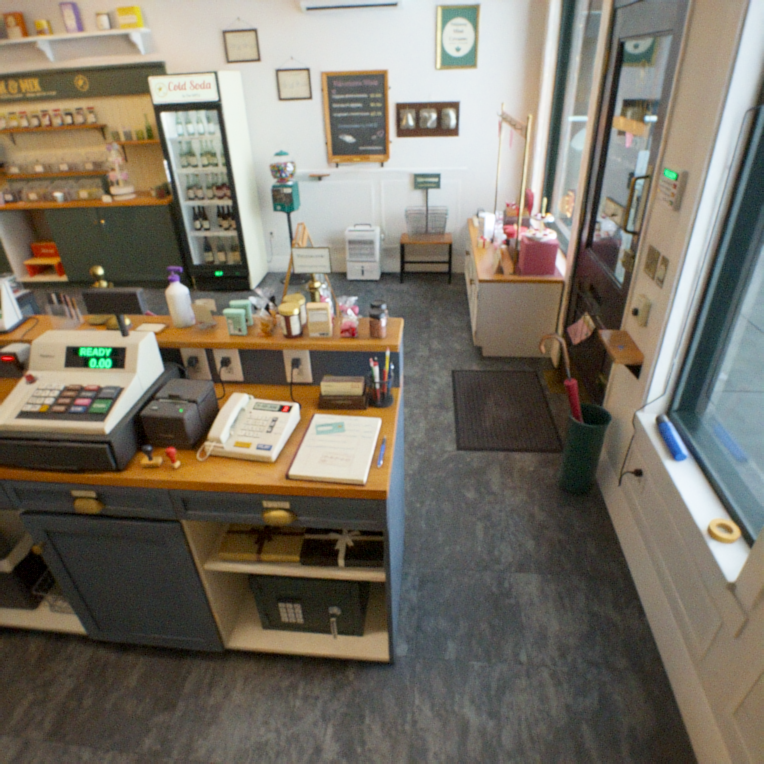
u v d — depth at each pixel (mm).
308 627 1818
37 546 1539
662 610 1845
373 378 1576
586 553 2243
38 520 1512
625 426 2305
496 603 2049
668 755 1555
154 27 4443
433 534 2367
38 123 4838
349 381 1611
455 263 5314
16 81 4707
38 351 1536
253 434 1461
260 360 1718
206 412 1526
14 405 1429
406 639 1929
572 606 2023
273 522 1374
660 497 1913
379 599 1948
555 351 3622
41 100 4813
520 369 3623
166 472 1389
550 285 3474
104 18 4326
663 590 1868
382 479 1343
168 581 1617
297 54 4465
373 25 4300
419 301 4725
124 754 1604
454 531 2378
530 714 1682
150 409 1442
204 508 1422
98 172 4929
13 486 1443
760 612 1300
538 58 4313
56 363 1527
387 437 1495
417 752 1597
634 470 2092
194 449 1472
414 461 2812
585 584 2108
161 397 1487
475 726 1657
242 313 1646
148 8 4368
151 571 1598
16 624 1883
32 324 1827
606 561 2203
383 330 1624
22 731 1662
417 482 2669
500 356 3792
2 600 1905
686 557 1696
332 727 1668
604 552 2244
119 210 4787
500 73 4400
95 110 4824
